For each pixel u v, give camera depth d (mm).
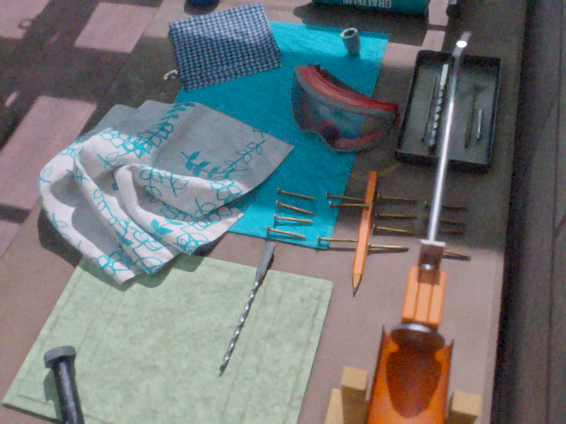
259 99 820
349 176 731
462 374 578
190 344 618
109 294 661
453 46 850
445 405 403
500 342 699
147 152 735
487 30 863
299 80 734
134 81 869
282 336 613
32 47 2357
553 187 558
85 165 710
